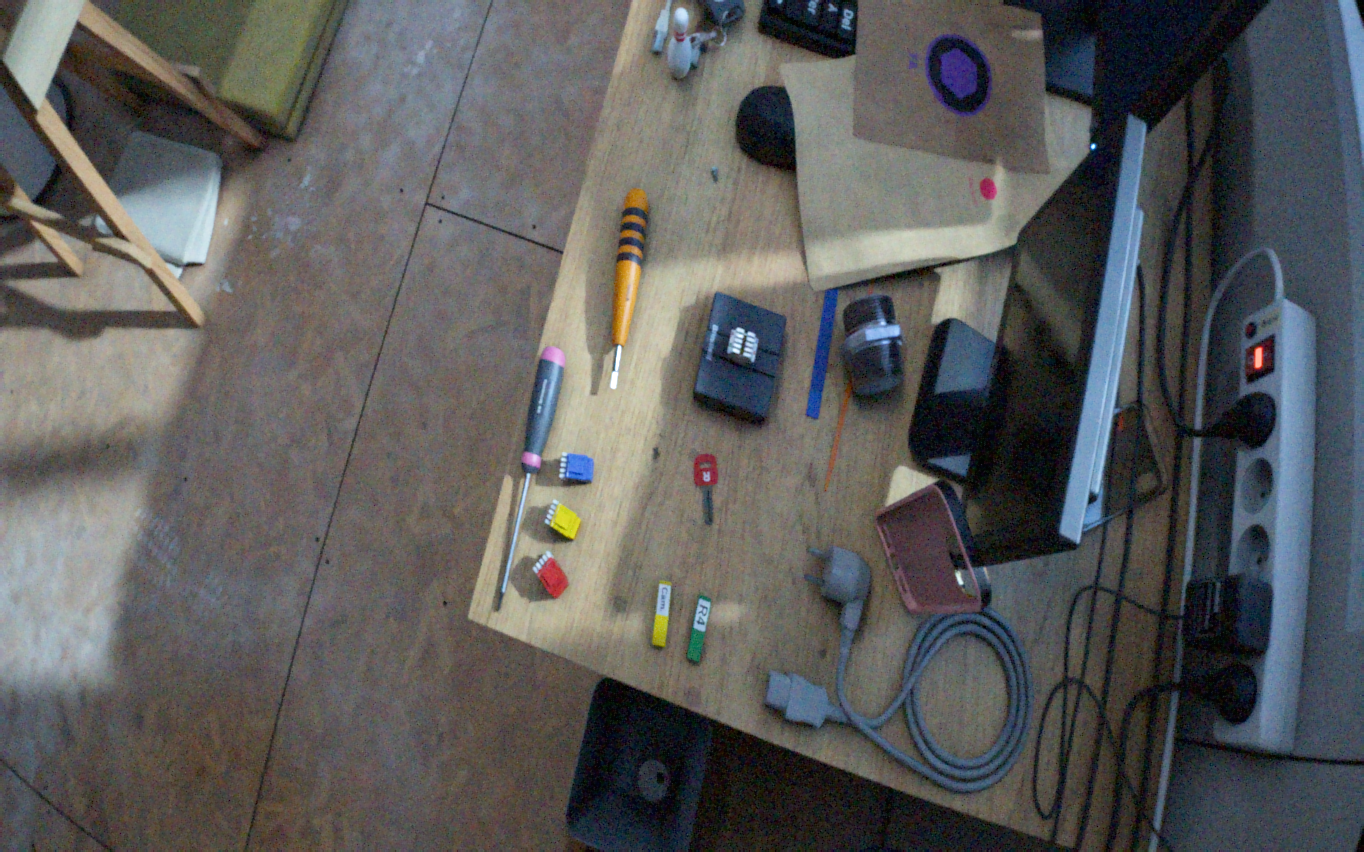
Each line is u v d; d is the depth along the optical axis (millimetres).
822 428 624
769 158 659
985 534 491
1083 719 579
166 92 1481
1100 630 593
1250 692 463
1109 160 451
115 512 1354
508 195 1480
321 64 1523
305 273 1448
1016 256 590
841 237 645
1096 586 587
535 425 601
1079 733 577
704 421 625
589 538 606
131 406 1395
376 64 1538
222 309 1434
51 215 1173
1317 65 531
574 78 1531
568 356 635
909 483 616
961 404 617
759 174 668
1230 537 576
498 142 1502
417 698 1298
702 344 638
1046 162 662
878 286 649
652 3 702
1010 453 488
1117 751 547
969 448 609
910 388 631
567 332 639
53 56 904
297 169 1492
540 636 591
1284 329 506
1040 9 693
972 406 616
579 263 651
